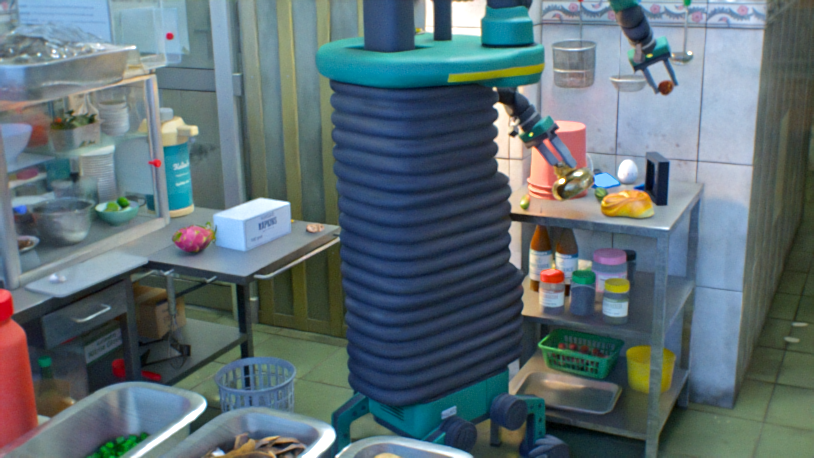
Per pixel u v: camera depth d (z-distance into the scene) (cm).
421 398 257.1
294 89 363.8
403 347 251.4
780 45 333.6
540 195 292.5
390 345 251.6
